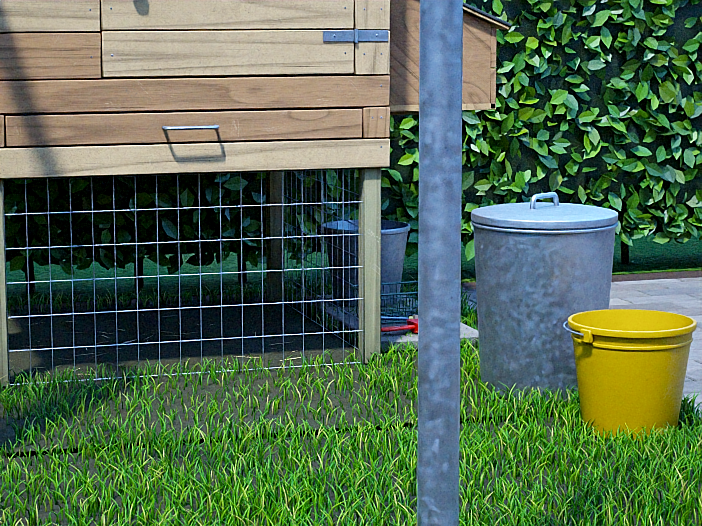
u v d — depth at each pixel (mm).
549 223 3759
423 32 1997
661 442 3370
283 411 3776
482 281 3889
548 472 3214
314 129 4114
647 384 3473
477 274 3917
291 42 4070
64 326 4764
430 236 2024
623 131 5567
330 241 4872
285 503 3069
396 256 4864
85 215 5115
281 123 4089
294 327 4744
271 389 3989
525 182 5521
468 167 5473
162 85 3997
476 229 3892
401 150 5401
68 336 4623
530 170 5536
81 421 3689
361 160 4160
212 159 4055
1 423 3673
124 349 4449
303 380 3986
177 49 3995
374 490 3166
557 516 2948
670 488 3049
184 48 3999
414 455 3301
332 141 4132
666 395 3496
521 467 3244
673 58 5623
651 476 3248
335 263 4875
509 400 3725
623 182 5635
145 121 3996
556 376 3834
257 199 5269
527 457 3319
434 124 2002
